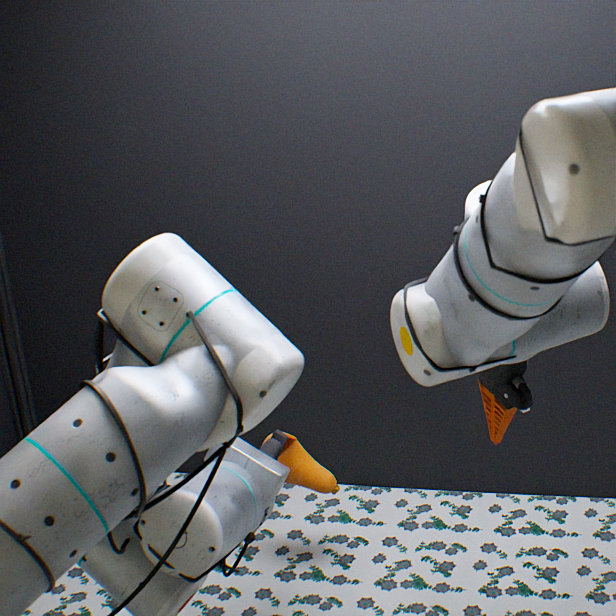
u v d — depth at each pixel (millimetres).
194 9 1531
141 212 1646
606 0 1446
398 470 1725
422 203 1575
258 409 959
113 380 883
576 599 1452
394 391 1680
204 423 915
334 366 1681
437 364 1045
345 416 1707
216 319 952
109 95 1592
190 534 1136
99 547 1170
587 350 1611
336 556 1562
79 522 825
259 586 1495
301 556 1563
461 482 1715
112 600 1461
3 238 1699
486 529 1619
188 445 902
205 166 1606
